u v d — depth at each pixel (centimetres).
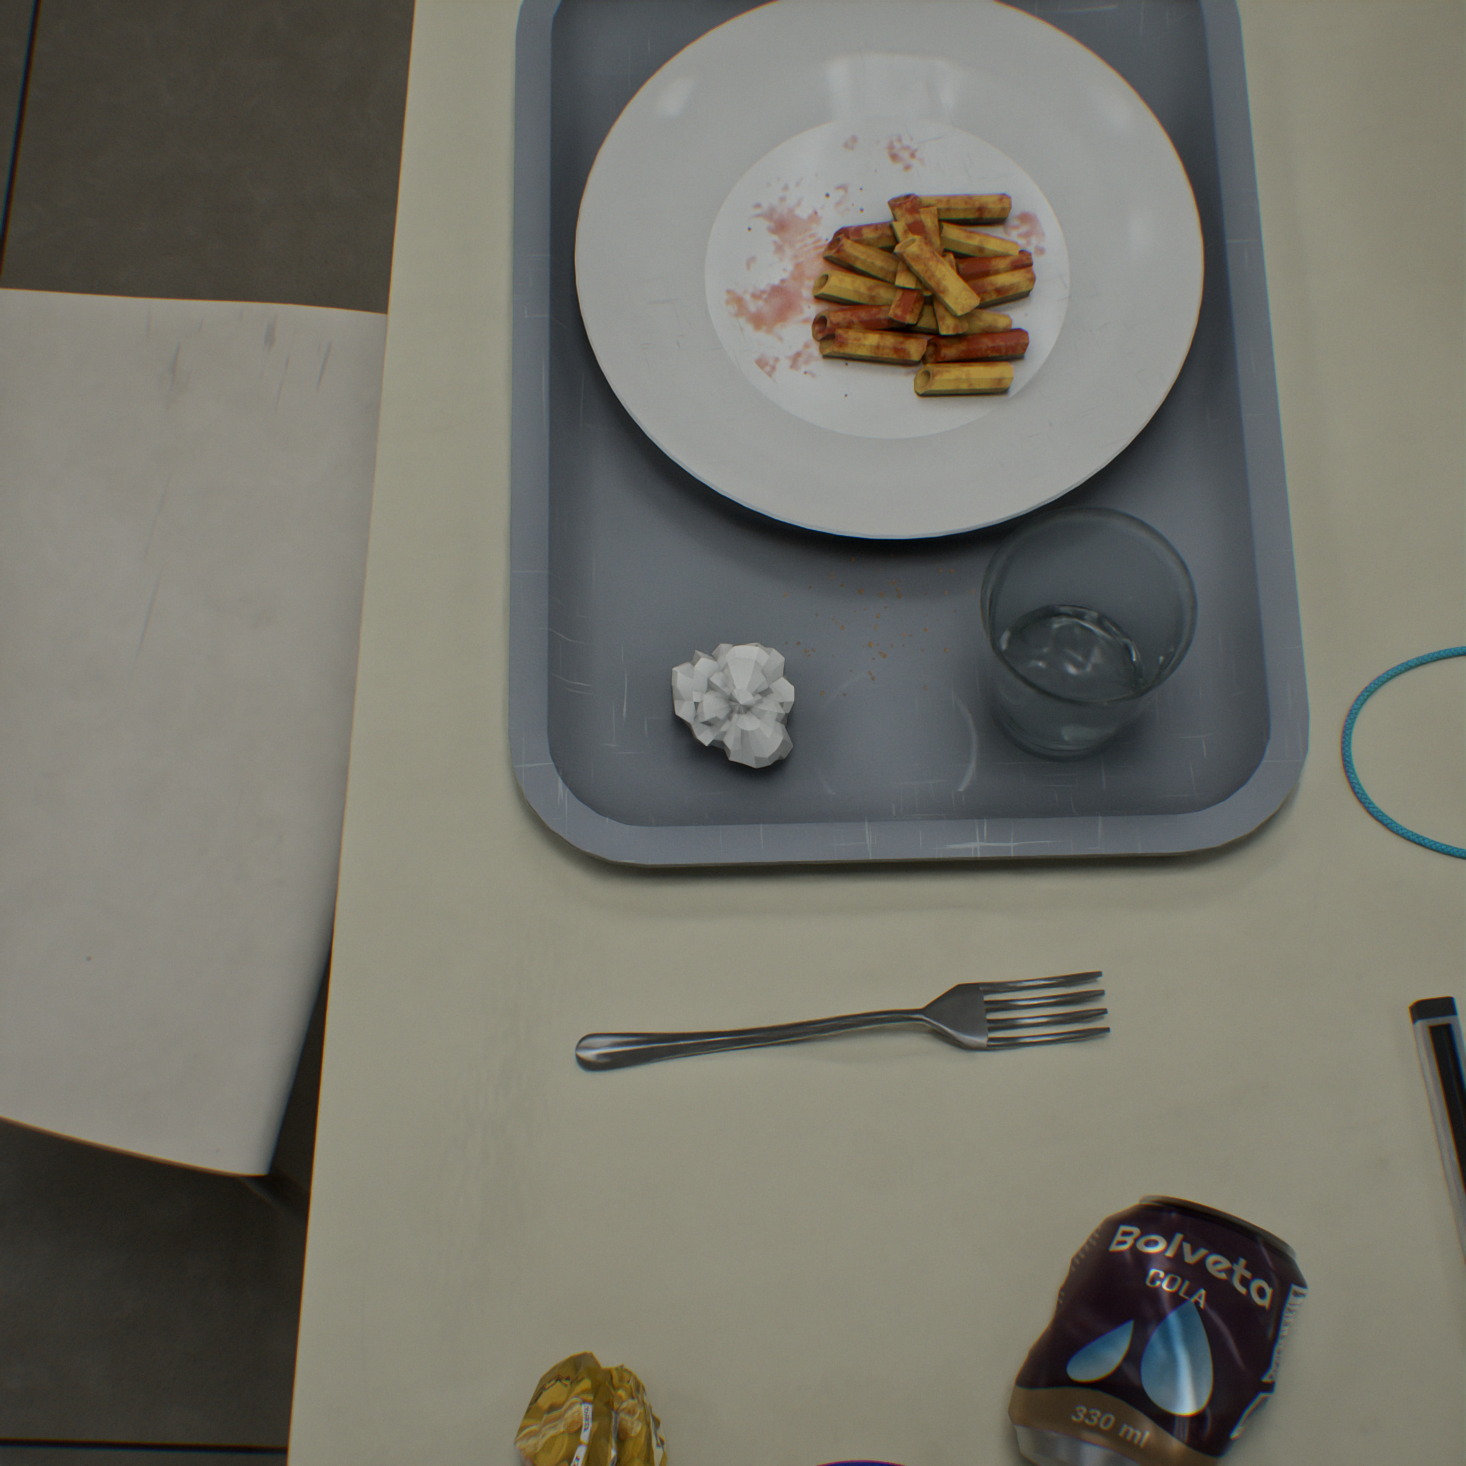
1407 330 102.7
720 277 102.5
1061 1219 91.0
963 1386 89.1
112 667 131.0
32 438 135.5
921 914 94.7
